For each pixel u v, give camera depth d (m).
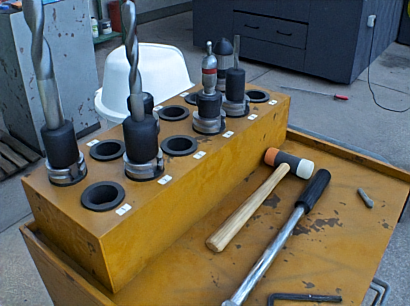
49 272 0.623
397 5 3.910
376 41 3.447
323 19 2.910
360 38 2.877
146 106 0.650
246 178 0.784
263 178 0.783
